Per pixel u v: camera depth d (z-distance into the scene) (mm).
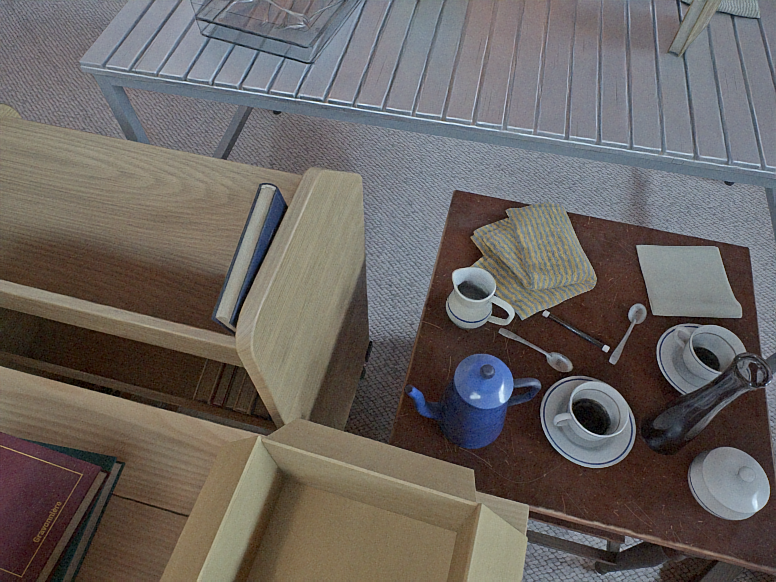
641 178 1909
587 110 988
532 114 980
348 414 1314
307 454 517
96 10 2395
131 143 912
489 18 1134
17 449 619
